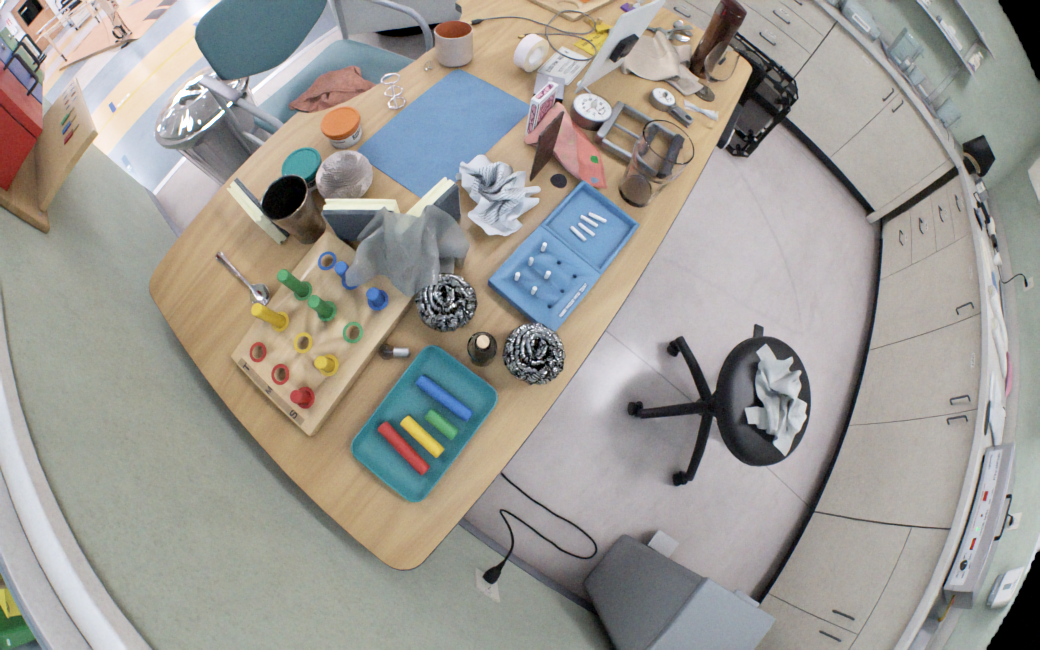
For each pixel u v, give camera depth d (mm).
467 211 608
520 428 523
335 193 558
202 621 201
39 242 341
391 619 417
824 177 1585
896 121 940
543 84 663
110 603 124
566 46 727
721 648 551
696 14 1474
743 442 785
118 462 270
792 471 1182
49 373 242
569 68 703
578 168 604
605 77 701
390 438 497
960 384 534
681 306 1365
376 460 504
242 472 486
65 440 212
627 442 1237
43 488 138
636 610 740
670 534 1144
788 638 687
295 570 379
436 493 499
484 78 691
